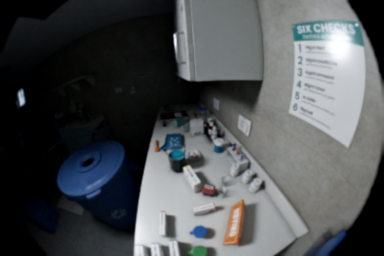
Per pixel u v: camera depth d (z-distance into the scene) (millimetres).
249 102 539
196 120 860
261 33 332
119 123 1863
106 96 1648
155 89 1749
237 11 292
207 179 519
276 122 369
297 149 266
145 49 1488
